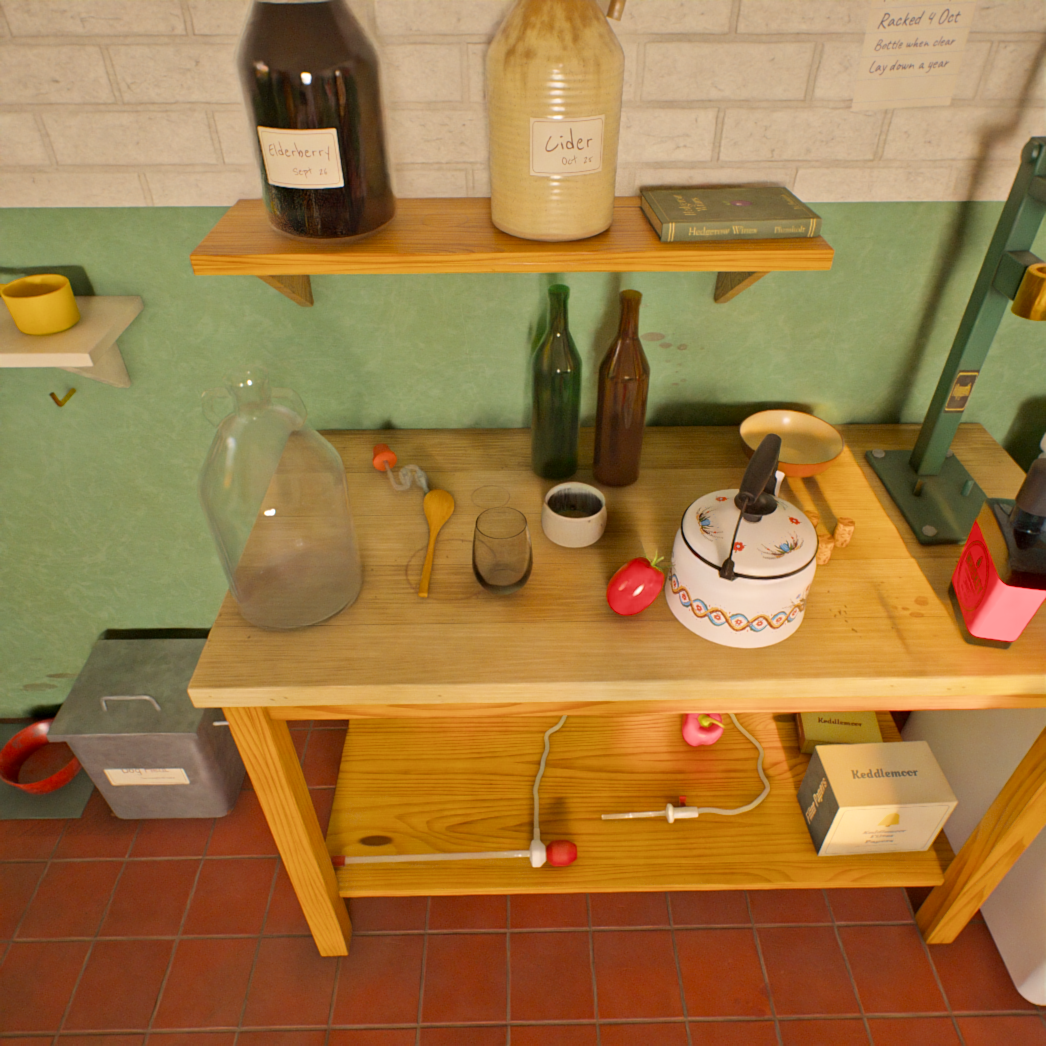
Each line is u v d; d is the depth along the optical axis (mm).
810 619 982
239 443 1345
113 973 1383
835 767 1342
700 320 1217
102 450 1349
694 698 924
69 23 955
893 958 1402
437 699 916
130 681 1505
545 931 1438
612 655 936
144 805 1576
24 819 1627
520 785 1494
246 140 1042
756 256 933
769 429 1283
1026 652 939
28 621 1611
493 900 1483
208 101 1011
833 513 1148
